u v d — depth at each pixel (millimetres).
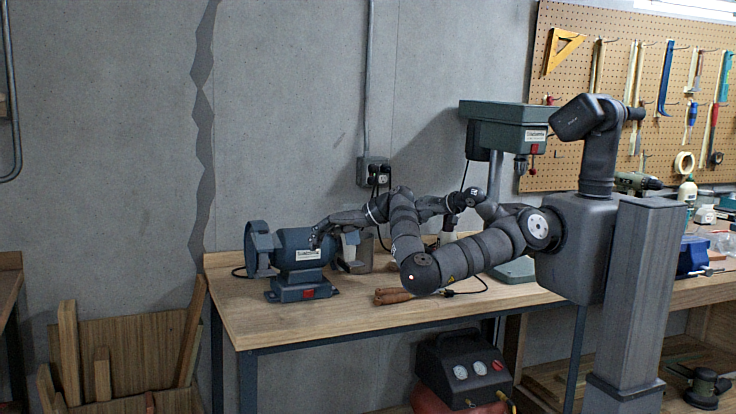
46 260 1569
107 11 1492
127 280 1673
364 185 1863
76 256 1599
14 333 1568
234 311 1443
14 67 1434
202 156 1679
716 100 2556
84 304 1638
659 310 1123
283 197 1818
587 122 1127
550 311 2455
